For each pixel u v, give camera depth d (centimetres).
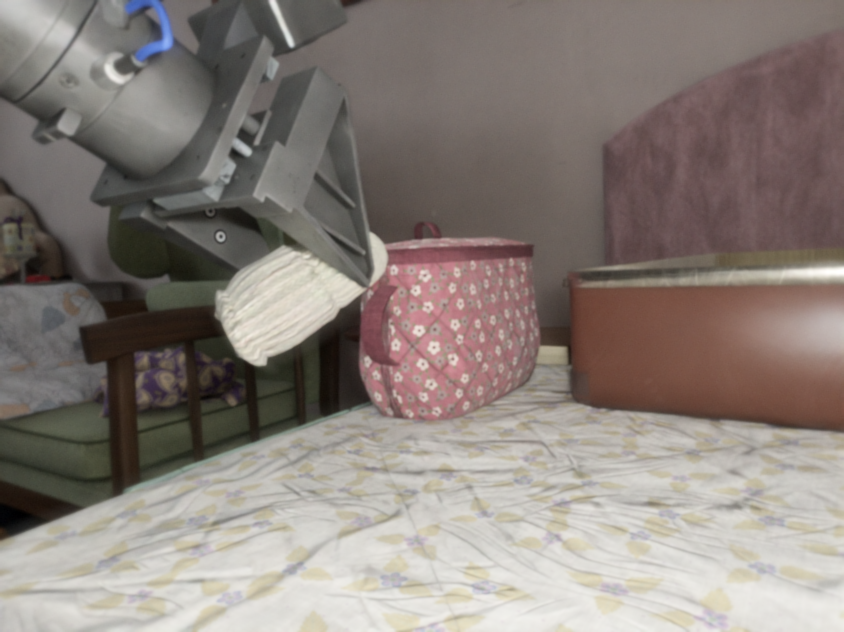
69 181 243.7
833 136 101.9
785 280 42.2
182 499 36.3
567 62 131.7
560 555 28.1
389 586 25.6
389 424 50.3
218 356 151.6
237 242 35.8
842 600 23.1
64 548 31.0
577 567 26.9
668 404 47.7
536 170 138.0
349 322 172.4
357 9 159.9
